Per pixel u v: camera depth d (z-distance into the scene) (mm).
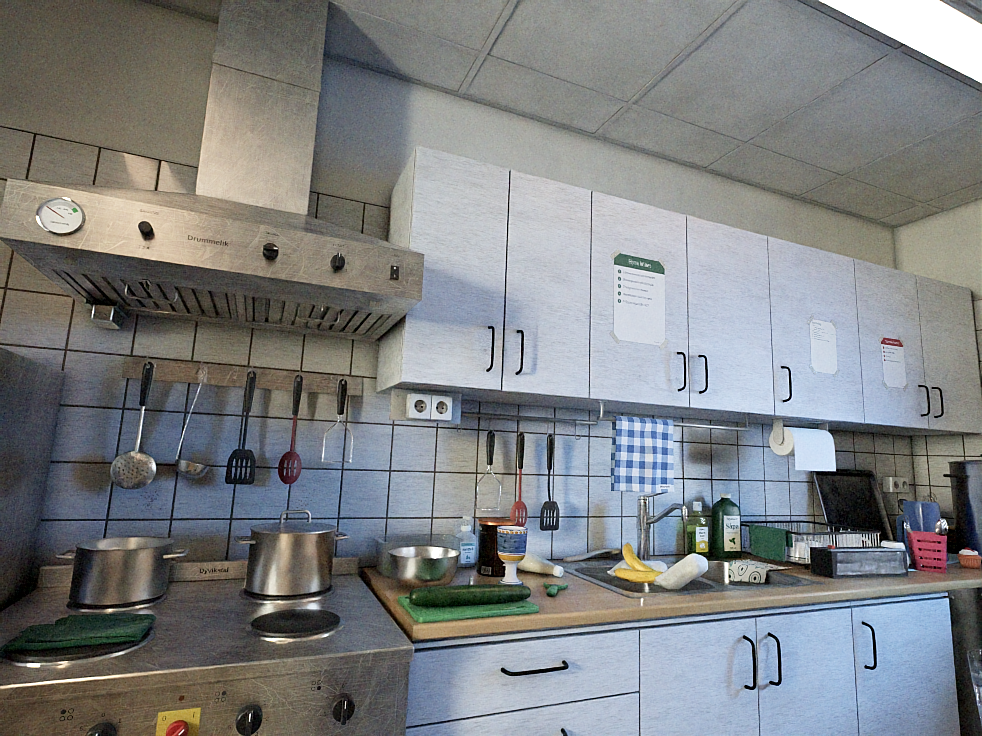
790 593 1615
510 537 1550
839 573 1870
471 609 1270
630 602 1438
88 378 1517
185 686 944
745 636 1528
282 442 1690
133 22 1684
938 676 1831
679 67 1898
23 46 1563
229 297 1366
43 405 1368
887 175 2537
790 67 1877
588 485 2093
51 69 1583
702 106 2101
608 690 1350
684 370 1853
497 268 1664
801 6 1623
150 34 1699
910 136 2236
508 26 1748
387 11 1708
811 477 2564
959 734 1833
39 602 1272
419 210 1590
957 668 1876
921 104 2039
